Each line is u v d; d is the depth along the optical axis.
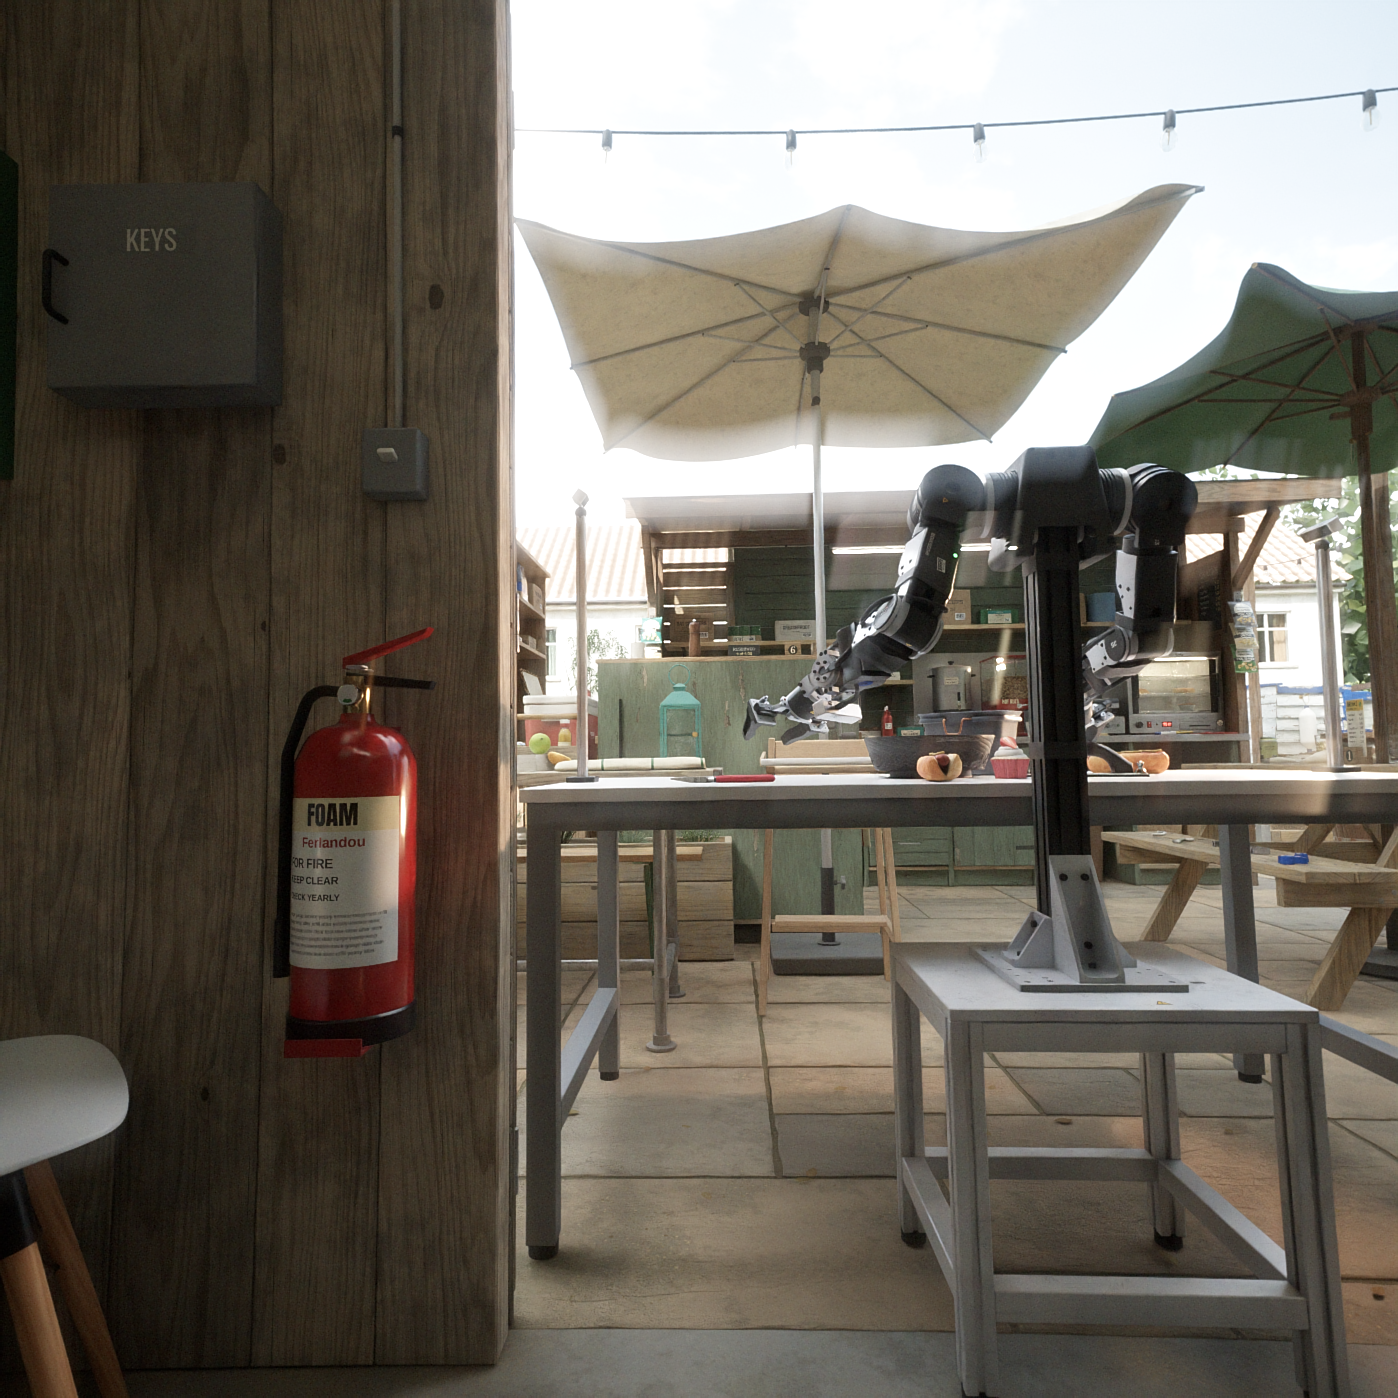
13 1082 0.978
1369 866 2.726
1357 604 21.817
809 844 3.830
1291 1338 1.236
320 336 1.282
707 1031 2.596
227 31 1.316
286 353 1.282
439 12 1.308
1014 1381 1.145
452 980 1.216
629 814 1.472
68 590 1.270
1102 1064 2.290
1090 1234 1.489
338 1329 1.192
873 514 5.518
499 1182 1.203
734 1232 1.503
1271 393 3.778
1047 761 1.305
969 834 5.395
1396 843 2.776
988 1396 1.090
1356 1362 1.186
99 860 1.243
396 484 1.218
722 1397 1.120
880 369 4.041
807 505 4.718
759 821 1.464
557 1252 1.450
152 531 1.272
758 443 4.503
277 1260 1.200
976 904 4.754
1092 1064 2.291
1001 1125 1.919
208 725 1.251
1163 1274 1.385
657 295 3.222
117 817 1.246
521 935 3.519
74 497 1.279
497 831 1.227
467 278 1.281
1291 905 2.738
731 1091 2.129
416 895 1.225
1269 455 4.156
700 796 1.460
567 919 3.517
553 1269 1.405
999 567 1.378
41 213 1.308
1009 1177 1.455
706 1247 1.459
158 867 1.240
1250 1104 2.030
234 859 1.237
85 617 1.267
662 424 4.433
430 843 1.229
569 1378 1.159
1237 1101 2.047
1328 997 2.752
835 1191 1.637
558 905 1.493
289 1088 1.214
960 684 5.723
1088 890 1.284
